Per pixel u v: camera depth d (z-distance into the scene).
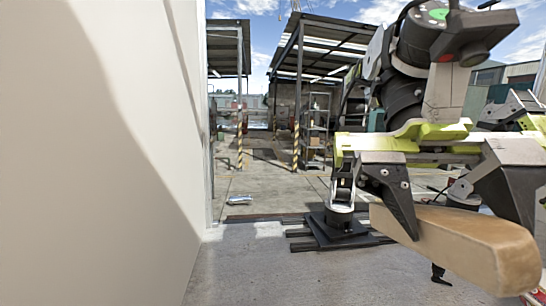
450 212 0.178
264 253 0.572
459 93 0.171
